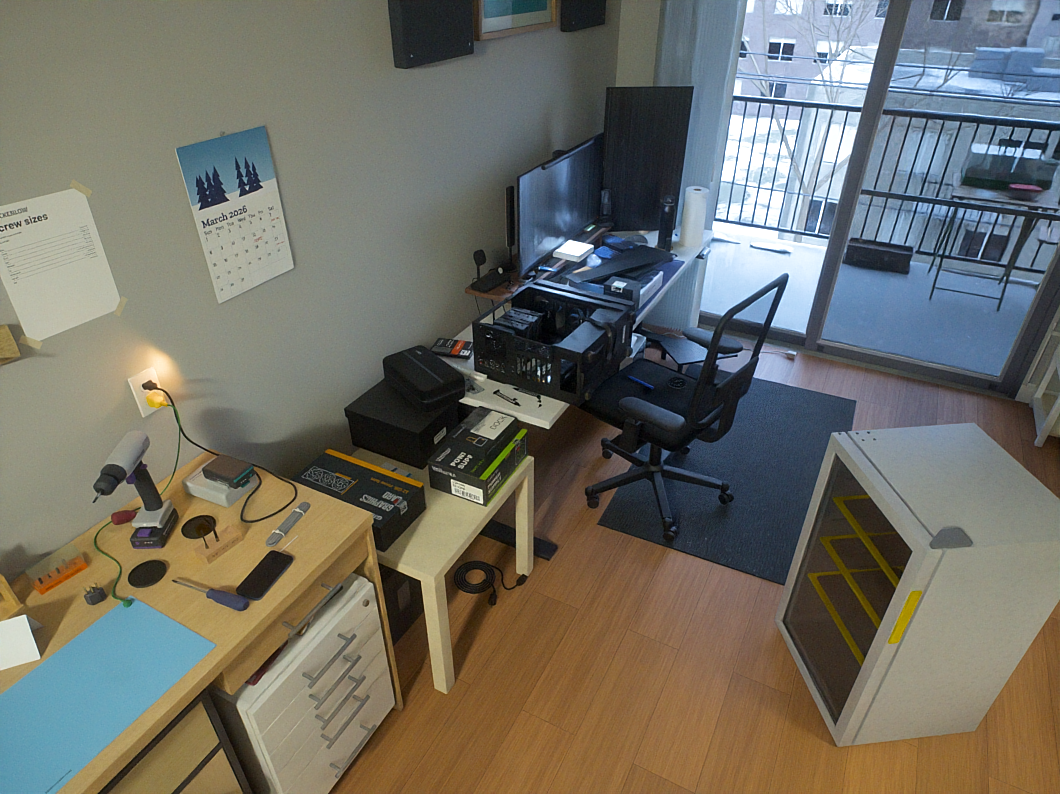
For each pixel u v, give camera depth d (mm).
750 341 2425
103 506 1703
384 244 2411
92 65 1415
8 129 1313
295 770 1747
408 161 2408
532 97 3065
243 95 1750
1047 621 2509
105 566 1579
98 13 1400
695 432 2652
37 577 1550
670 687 2279
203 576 1556
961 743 2125
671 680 2300
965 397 3743
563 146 3474
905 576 1713
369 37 2087
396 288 2540
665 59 3587
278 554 1597
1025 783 2025
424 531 2086
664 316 4359
